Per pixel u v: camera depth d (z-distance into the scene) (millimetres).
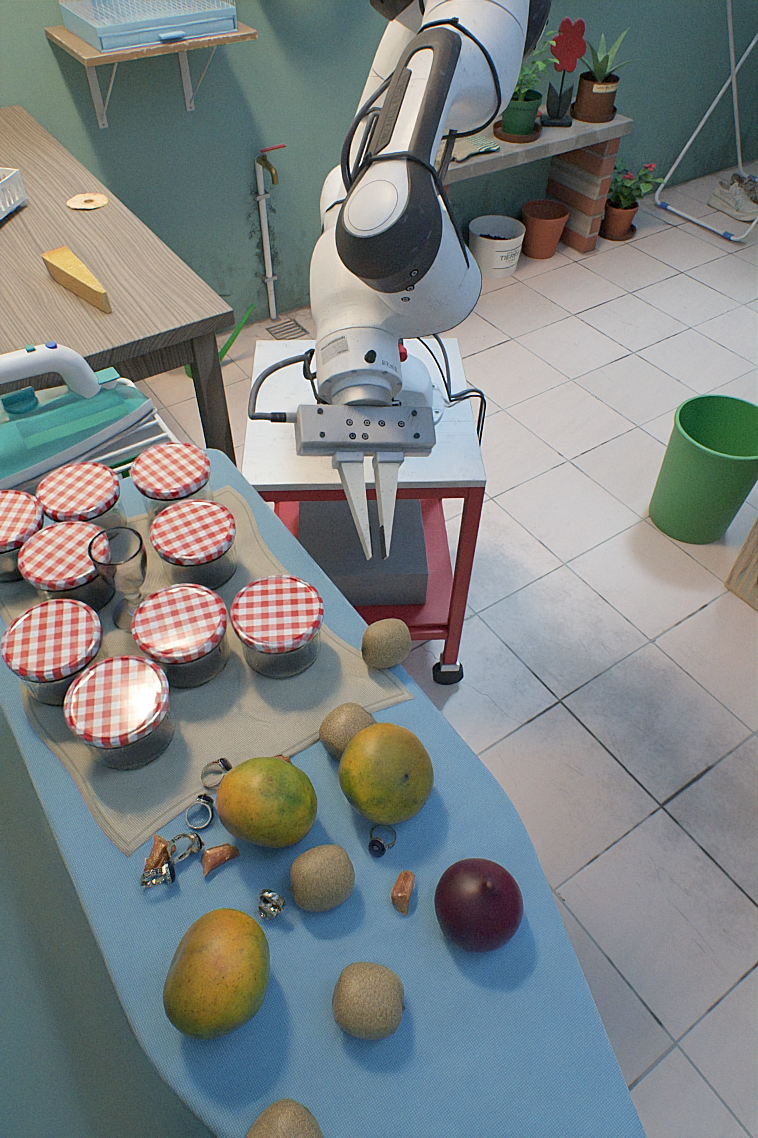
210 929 506
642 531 2069
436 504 1811
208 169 2310
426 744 679
